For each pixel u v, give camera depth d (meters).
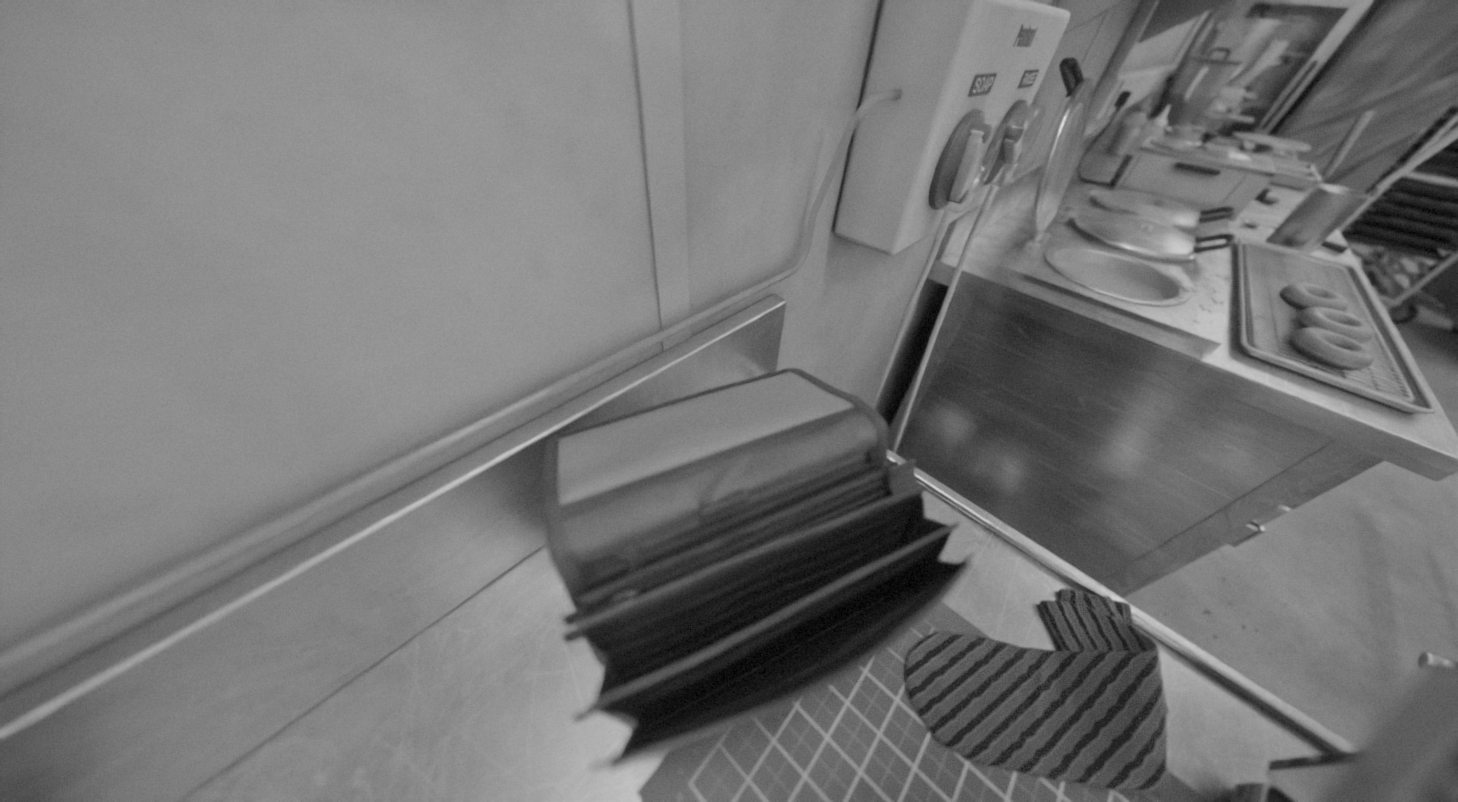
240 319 0.165
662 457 0.235
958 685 0.289
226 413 0.177
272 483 0.202
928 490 0.416
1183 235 0.901
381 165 0.173
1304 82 2.403
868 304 0.693
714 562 0.222
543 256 0.244
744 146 0.315
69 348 0.139
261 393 0.182
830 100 0.359
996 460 0.961
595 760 0.253
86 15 0.113
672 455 0.237
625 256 0.287
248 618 0.205
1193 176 1.110
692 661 0.172
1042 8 0.390
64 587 0.166
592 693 0.278
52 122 0.117
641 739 0.199
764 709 0.165
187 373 0.162
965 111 0.378
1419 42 2.078
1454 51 2.035
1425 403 0.552
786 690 0.188
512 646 0.295
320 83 0.150
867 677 0.292
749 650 0.218
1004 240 0.923
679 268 0.328
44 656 0.172
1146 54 1.529
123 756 0.195
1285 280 0.835
